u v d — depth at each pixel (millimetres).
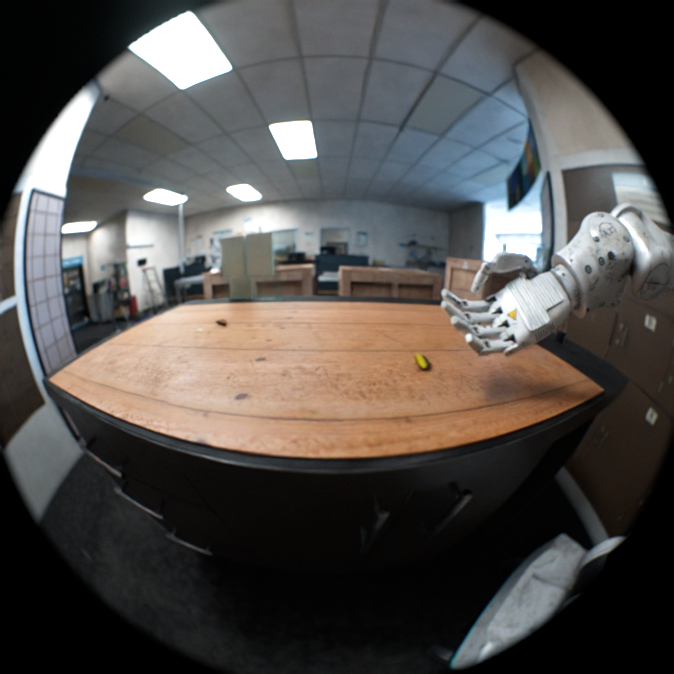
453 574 398
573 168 398
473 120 1281
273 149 2570
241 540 294
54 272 488
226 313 531
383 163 3157
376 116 1703
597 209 359
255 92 1121
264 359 288
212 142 1937
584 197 420
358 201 5897
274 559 359
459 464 137
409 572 462
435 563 475
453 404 194
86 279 3467
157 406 169
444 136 1854
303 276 1344
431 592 346
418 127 1794
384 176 3816
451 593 312
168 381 215
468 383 229
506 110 832
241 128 1785
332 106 1540
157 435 137
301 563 366
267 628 206
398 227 6193
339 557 326
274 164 3175
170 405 175
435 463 133
